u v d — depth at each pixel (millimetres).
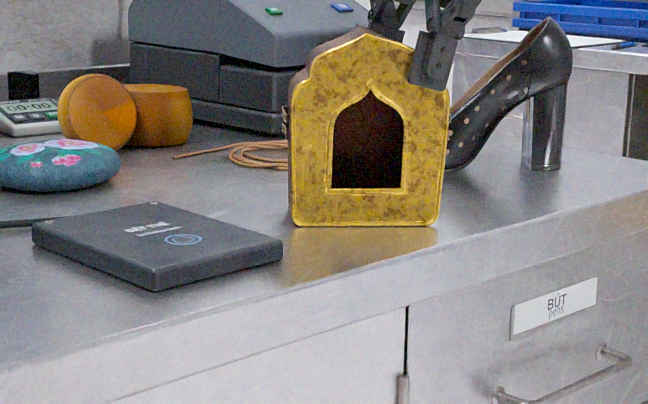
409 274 790
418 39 816
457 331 894
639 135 2312
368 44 823
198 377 706
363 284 757
